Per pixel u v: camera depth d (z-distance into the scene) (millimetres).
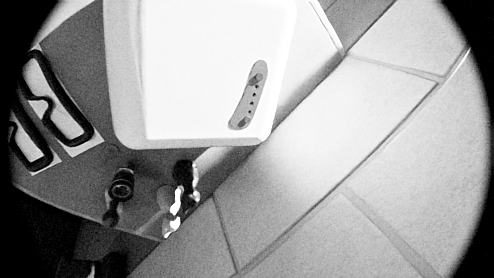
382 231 244
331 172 330
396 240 229
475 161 204
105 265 564
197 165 448
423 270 194
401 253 216
